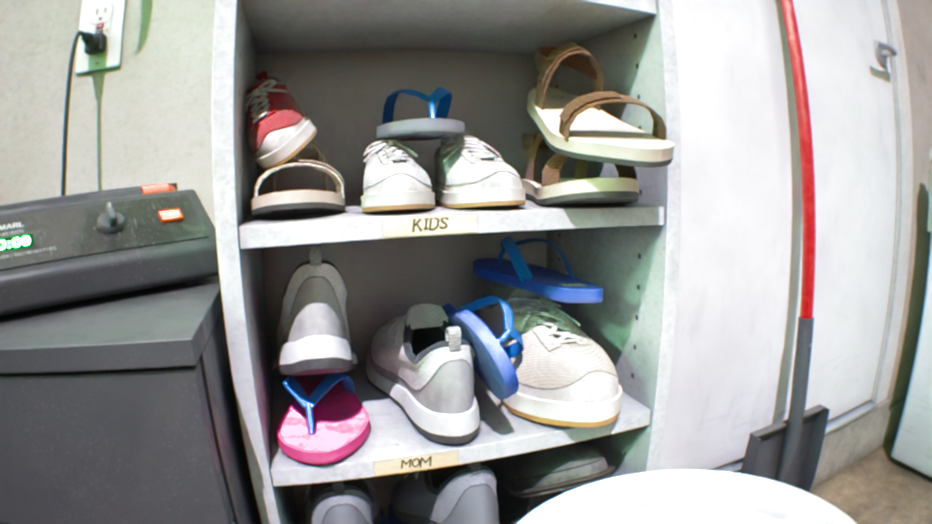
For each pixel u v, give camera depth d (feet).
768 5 2.766
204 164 2.103
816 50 2.943
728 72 2.742
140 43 1.915
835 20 2.975
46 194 1.898
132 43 1.904
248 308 1.432
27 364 0.902
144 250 1.357
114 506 1.018
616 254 1.934
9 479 0.922
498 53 2.272
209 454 1.068
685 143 2.726
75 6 1.772
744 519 1.258
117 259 1.294
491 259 2.330
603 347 2.063
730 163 2.838
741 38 2.736
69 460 0.971
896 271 3.586
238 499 1.261
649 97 1.639
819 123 3.033
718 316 2.992
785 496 1.294
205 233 1.507
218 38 1.187
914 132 3.480
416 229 1.429
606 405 1.607
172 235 1.443
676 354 2.942
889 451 3.830
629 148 1.318
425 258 2.343
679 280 2.857
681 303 2.889
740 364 3.124
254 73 1.911
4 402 0.902
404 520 2.068
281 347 1.649
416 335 2.244
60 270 1.173
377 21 1.672
